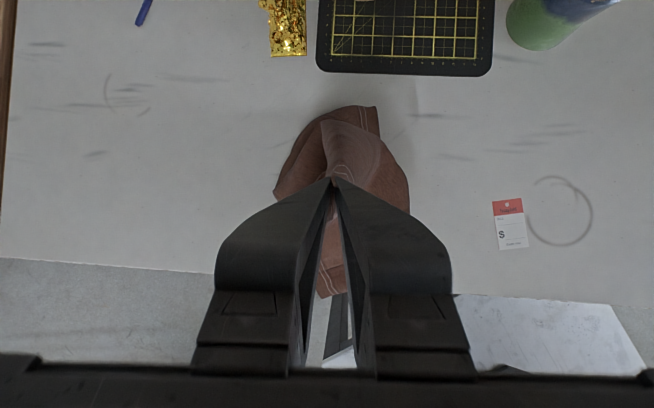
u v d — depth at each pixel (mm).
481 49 381
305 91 399
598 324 505
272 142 401
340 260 380
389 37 390
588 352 505
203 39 412
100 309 1357
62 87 425
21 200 425
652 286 362
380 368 59
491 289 375
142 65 417
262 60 405
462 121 383
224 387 57
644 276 363
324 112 397
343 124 272
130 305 1347
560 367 508
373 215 94
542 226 373
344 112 373
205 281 1324
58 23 428
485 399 55
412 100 388
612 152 369
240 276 71
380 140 354
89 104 421
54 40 428
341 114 369
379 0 392
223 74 408
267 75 404
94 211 417
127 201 413
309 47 400
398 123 389
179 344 1325
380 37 391
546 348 511
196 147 408
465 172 381
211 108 408
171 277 1336
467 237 379
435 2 387
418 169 386
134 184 413
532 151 376
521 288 373
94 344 1354
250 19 407
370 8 393
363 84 394
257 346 63
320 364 1278
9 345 1385
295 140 398
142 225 411
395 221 89
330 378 61
